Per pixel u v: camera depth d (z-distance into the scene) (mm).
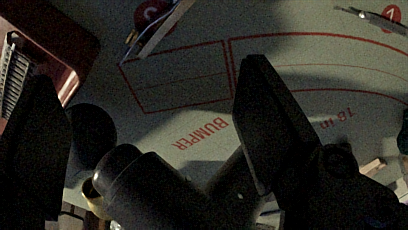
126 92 168
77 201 355
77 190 313
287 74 163
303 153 52
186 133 209
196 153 236
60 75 144
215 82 166
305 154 52
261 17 128
